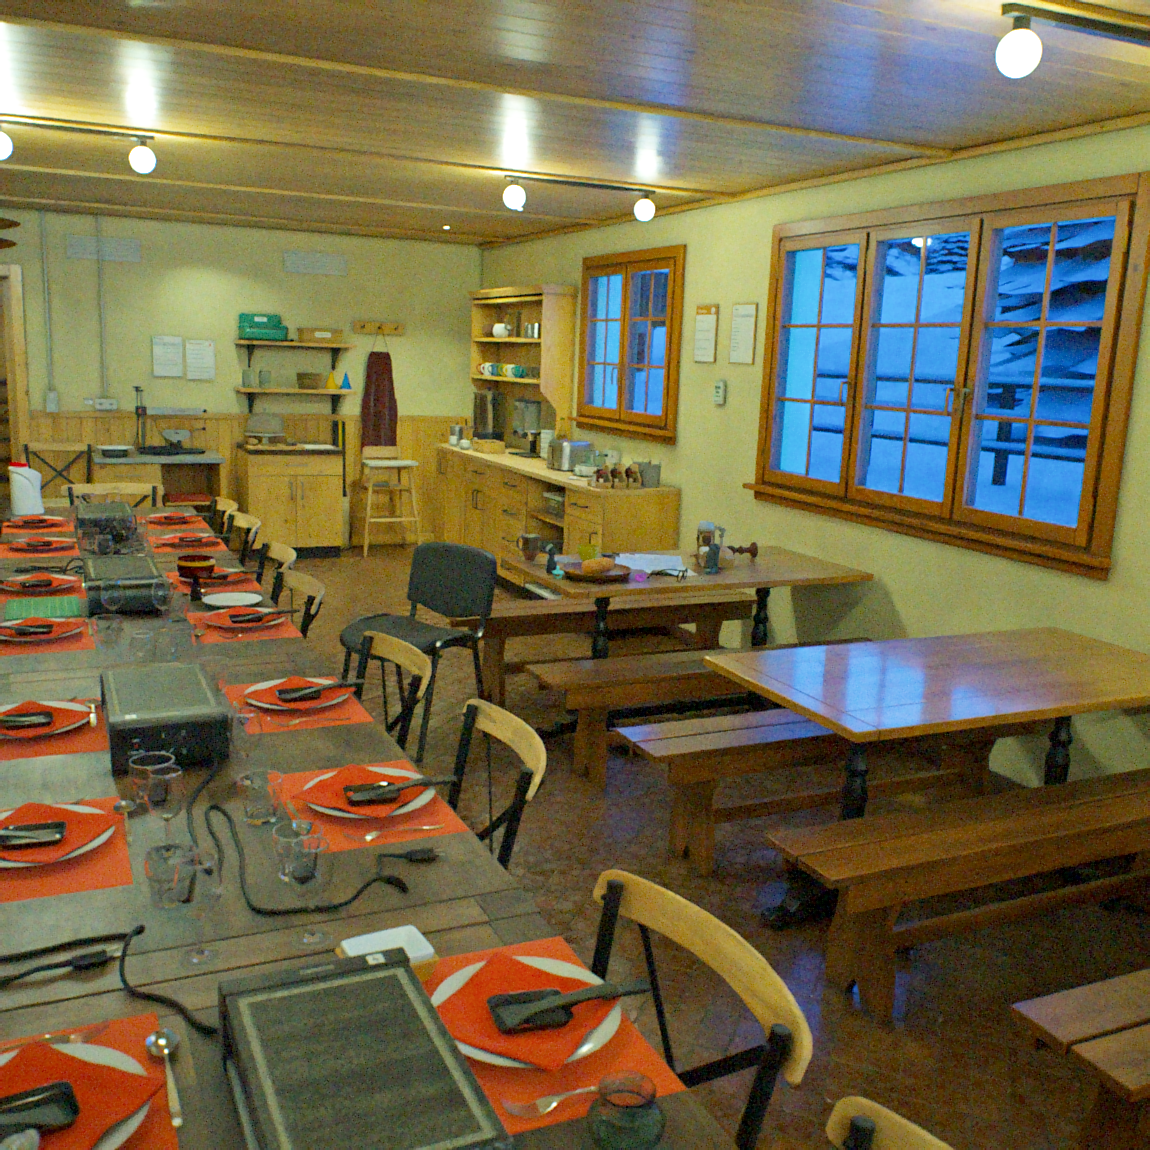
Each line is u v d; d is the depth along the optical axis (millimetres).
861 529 5216
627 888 1777
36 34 3324
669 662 4585
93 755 2450
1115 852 3159
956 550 4674
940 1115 2569
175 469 8804
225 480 8977
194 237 8541
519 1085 1406
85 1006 1537
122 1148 1270
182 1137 1292
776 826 4128
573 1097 1388
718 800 4350
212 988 1591
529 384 8671
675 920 1705
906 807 4353
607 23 2982
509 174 5458
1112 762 4028
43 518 5404
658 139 4554
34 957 1651
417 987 1405
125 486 6233
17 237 8058
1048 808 3217
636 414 7075
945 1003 3023
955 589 4690
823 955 3245
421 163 5252
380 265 9159
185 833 2083
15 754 2437
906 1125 1223
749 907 3509
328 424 9230
